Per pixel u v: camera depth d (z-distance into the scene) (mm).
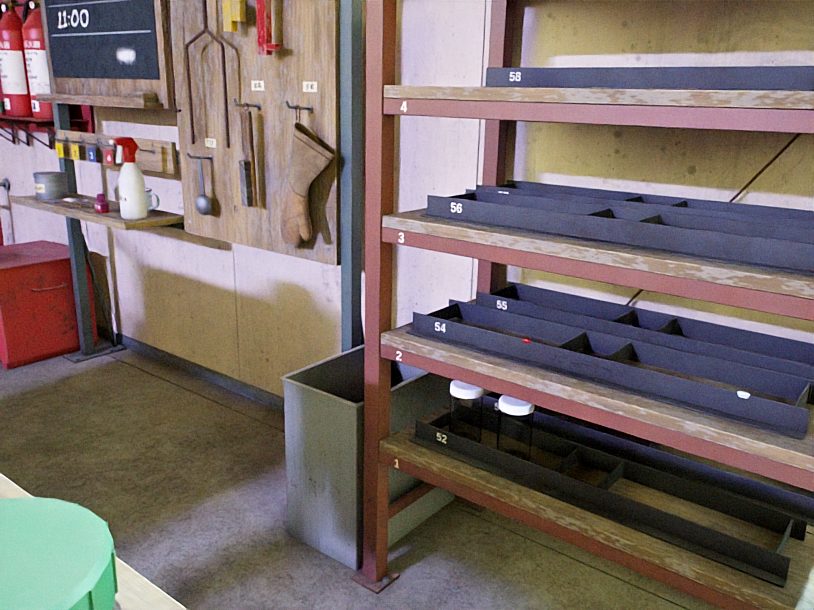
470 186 1814
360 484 1609
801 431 1055
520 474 1381
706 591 1131
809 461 994
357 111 1795
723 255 1065
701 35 1411
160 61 2187
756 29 1350
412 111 1289
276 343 2426
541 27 1610
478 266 1772
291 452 1721
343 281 1920
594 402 1180
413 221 1337
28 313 2786
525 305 1544
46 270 2808
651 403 1148
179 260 2678
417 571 1669
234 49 1975
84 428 2326
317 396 1620
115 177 2831
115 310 3048
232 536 1784
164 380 2715
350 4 1711
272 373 2473
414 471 1473
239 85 1993
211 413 2450
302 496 1730
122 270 2945
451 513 1901
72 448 2198
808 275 980
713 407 1126
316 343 2300
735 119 964
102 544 198
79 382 2681
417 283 1987
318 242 1928
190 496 1954
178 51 2127
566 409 1219
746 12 1355
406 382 1669
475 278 1863
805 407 1148
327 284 2212
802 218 1296
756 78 1180
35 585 181
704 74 1227
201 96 2105
